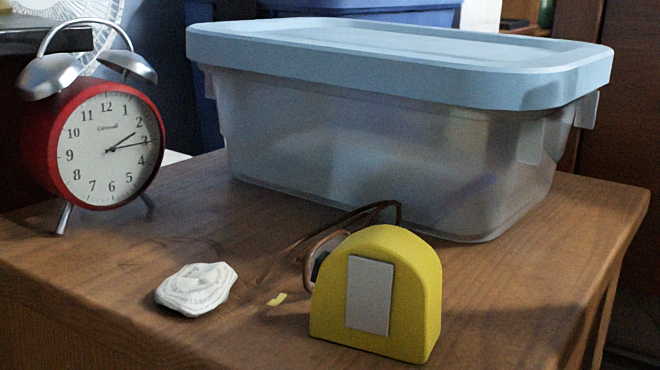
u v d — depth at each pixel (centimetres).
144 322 36.5
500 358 34.7
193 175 61.7
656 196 74.0
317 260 35.3
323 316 35.1
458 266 45.3
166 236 47.9
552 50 58.2
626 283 78.3
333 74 47.3
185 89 149.7
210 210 53.3
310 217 52.9
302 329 36.6
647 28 70.3
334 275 34.0
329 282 34.3
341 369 33.1
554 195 61.0
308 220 52.2
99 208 47.5
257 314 37.9
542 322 38.5
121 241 46.7
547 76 41.7
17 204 64.2
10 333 47.6
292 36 56.7
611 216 56.3
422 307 32.5
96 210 47.6
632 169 74.7
